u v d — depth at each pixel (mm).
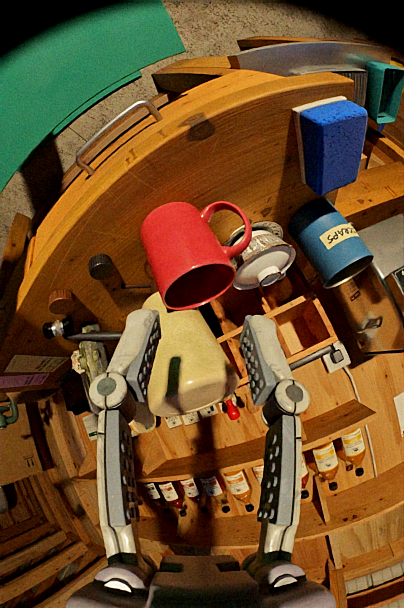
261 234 227
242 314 566
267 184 179
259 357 65
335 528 370
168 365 180
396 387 477
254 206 213
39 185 499
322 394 593
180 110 116
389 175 227
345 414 475
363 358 538
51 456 1530
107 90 251
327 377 589
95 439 1032
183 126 96
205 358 183
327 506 488
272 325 77
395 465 442
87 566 1084
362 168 320
